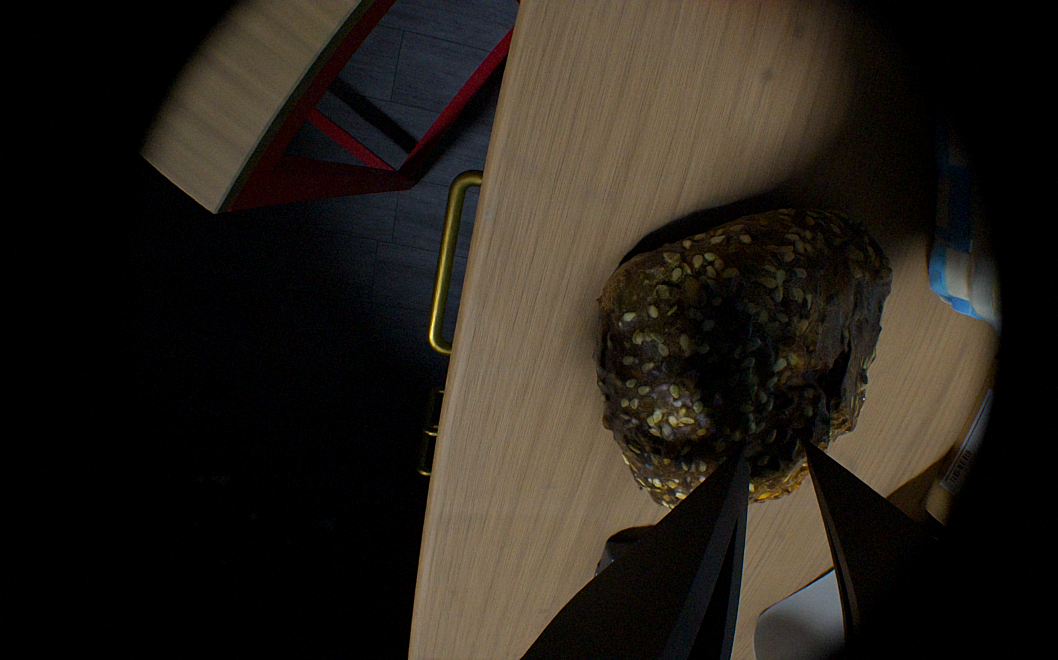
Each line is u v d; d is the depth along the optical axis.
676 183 0.117
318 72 0.201
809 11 0.106
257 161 0.208
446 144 0.867
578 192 0.112
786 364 0.097
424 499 1.160
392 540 1.190
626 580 0.064
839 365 0.103
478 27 0.801
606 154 0.110
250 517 0.934
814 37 0.109
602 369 0.115
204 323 0.878
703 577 0.063
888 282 0.112
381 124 0.828
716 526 0.072
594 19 0.098
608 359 0.112
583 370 0.131
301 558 0.977
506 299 0.118
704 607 0.062
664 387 0.101
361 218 0.882
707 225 0.123
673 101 0.109
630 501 0.154
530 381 0.128
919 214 0.139
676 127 0.111
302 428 1.014
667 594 0.058
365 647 1.198
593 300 0.124
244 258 0.854
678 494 0.118
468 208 0.921
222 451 0.989
